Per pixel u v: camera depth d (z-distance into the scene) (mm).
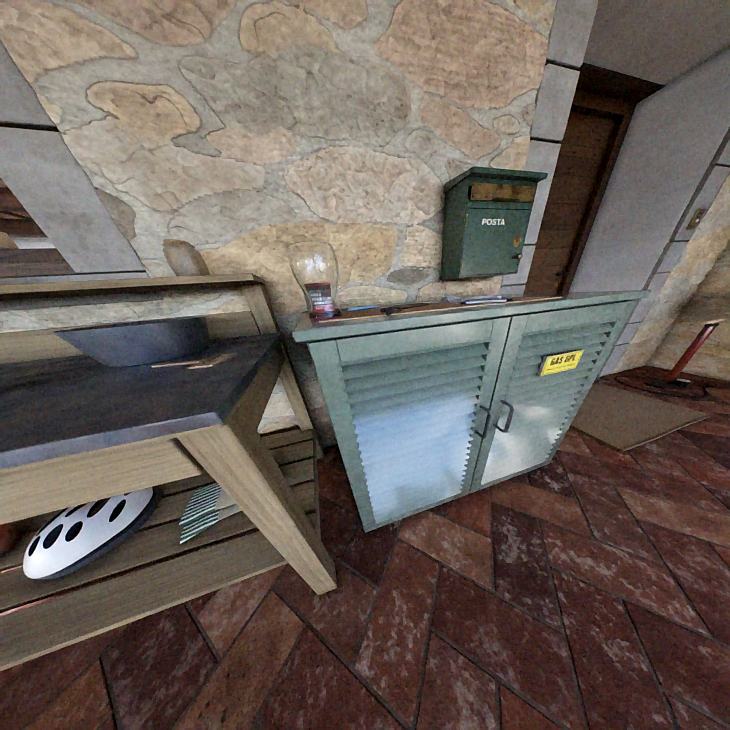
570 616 469
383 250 703
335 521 708
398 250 723
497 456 656
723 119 909
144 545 491
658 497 700
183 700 406
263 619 501
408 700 387
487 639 447
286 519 341
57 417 200
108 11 379
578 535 615
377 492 543
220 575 425
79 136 428
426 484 608
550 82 621
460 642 446
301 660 440
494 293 921
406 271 760
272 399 843
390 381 381
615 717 357
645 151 1119
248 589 556
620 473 796
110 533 480
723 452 850
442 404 470
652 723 350
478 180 586
